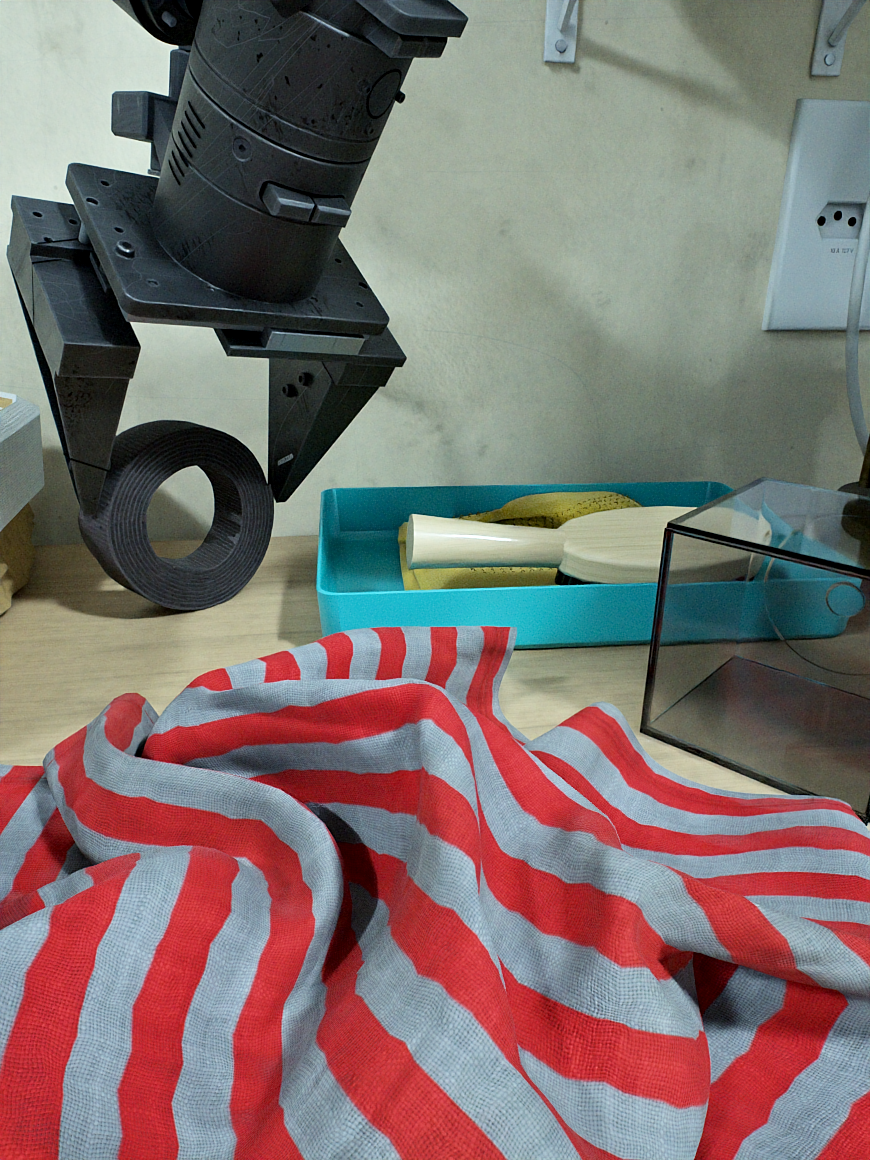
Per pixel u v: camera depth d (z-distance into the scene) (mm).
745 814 244
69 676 323
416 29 229
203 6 243
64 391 285
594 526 369
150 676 324
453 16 242
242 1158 140
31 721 293
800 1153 151
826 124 448
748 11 428
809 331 498
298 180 260
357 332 318
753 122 449
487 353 474
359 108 250
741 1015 182
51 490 465
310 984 180
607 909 154
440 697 191
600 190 450
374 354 334
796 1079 167
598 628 346
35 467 389
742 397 507
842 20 423
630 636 350
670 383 497
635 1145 142
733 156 454
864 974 154
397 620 333
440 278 455
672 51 430
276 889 196
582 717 248
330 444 377
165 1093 147
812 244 471
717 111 444
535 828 186
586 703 310
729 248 472
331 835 202
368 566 431
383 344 342
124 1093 141
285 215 261
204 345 449
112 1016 148
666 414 504
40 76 393
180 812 203
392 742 197
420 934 152
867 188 464
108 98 400
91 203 284
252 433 470
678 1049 148
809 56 441
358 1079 136
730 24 429
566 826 181
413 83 418
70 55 392
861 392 518
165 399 456
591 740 244
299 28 228
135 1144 136
